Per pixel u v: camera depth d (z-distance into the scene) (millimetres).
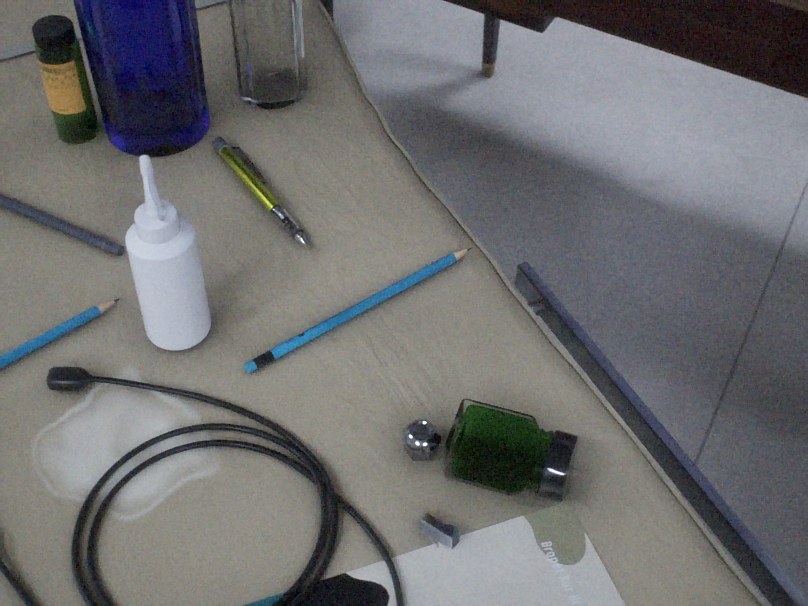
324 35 1014
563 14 1441
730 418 1795
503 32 2524
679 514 677
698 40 1362
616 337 1910
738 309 1956
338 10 2579
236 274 808
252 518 670
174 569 647
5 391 734
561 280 2000
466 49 2478
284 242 831
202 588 639
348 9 2582
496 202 2139
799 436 1772
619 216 2115
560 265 2026
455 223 852
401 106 2338
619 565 651
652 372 1859
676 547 659
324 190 871
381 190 870
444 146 2251
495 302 791
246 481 688
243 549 656
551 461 654
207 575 644
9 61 982
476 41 2499
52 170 886
